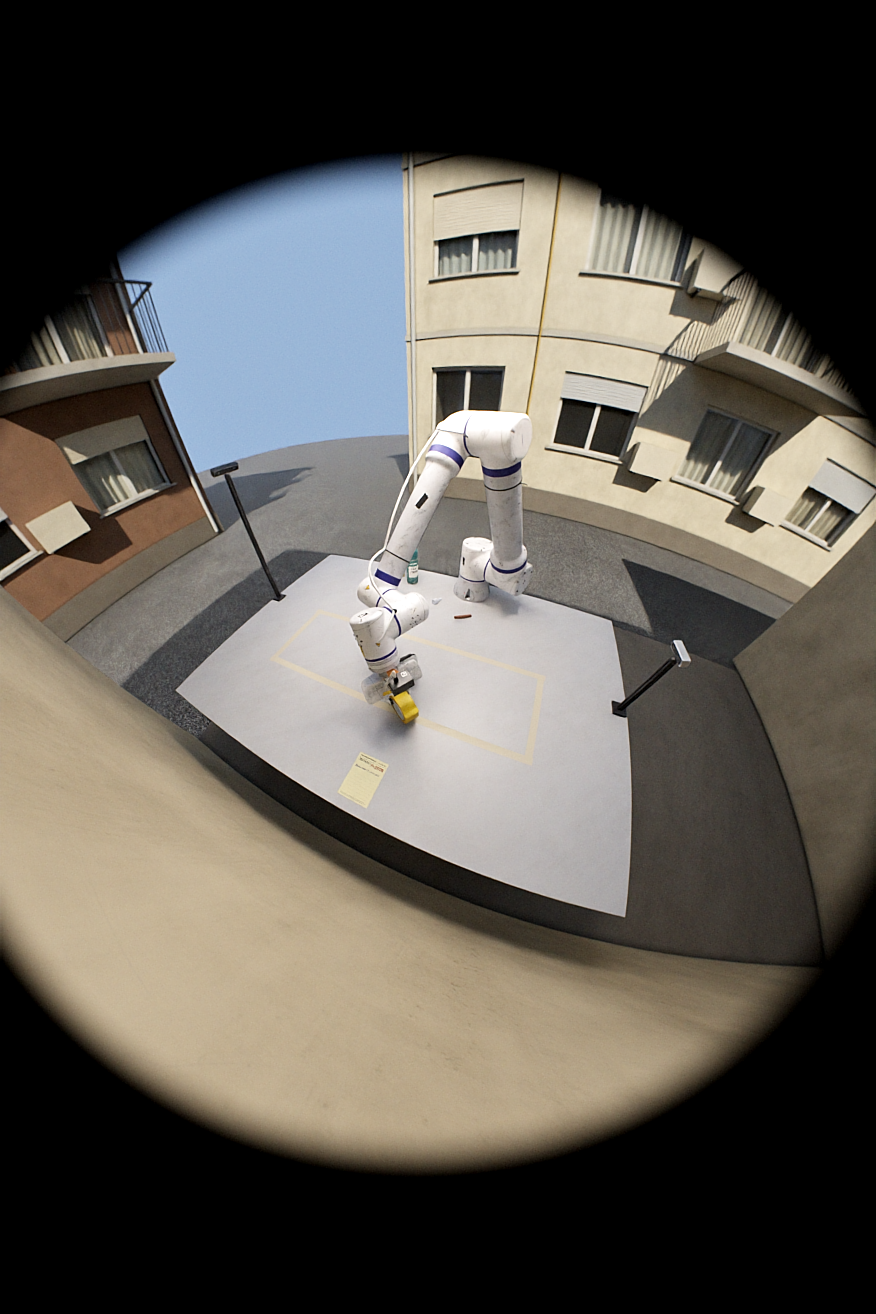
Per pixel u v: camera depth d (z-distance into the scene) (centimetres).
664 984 35.8
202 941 15.4
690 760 140.9
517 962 42.4
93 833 17.0
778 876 77.0
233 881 29.8
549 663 98.0
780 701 136.6
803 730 109.8
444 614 118.6
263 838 59.0
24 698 23.1
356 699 88.8
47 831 12.0
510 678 93.6
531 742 76.6
